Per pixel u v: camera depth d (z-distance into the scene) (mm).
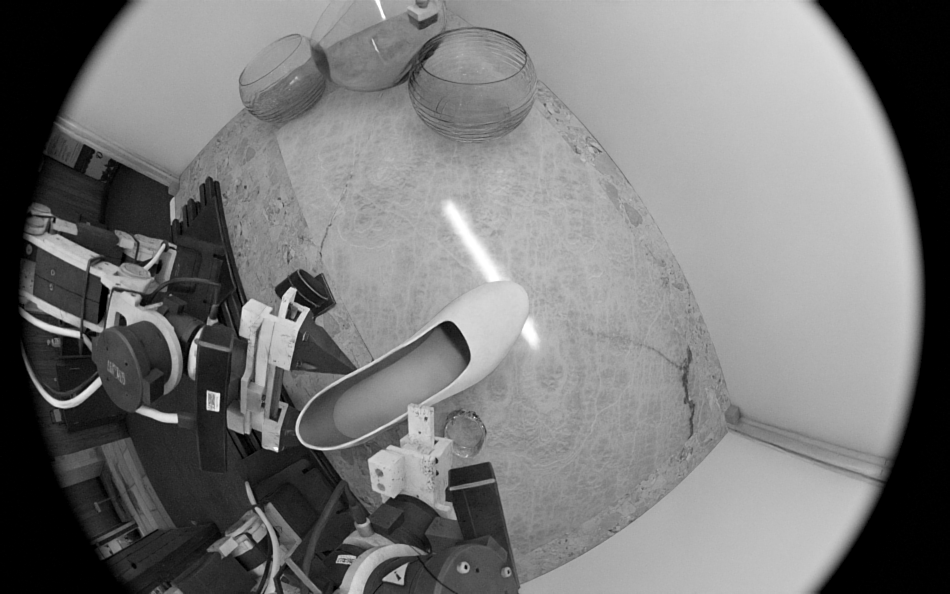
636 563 270
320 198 414
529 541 367
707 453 379
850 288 93
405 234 408
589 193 415
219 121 414
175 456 1188
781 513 133
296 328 185
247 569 145
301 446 339
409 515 159
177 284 300
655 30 175
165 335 124
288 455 337
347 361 233
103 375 62
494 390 391
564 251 407
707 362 395
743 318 300
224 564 117
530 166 418
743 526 179
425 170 417
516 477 379
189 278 159
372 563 87
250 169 425
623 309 400
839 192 78
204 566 91
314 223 411
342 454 383
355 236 408
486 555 91
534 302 401
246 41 285
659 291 402
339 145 423
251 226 414
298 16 316
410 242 408
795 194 140
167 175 377
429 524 161
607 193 418
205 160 431
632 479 376
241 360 183
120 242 157
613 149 404
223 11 173
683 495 340
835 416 117
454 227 409
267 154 427
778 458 218
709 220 295
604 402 388
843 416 100
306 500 319
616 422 386
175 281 150
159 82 182
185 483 1166
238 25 233
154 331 113
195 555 717
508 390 391
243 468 332
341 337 399
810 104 66
